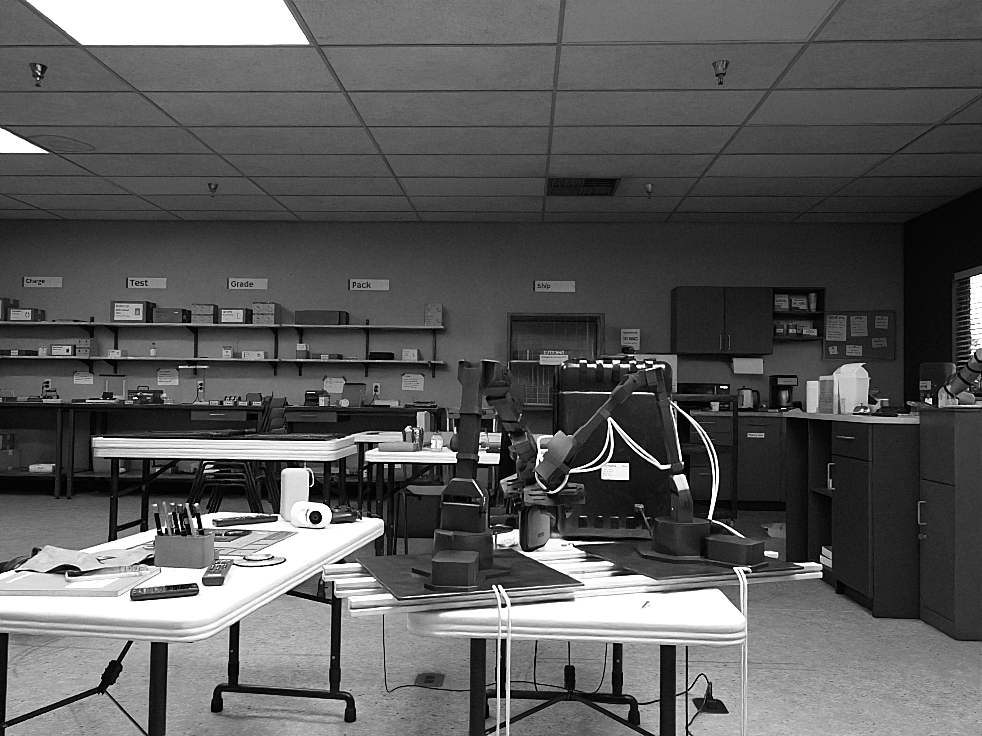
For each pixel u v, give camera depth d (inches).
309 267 324.27
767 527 241.14
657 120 201.65
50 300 328.94
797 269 315.04
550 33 154.32
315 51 163.96
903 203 283.24
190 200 293.15
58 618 58.36
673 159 234.38
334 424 321.92
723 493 290.52
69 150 234.63
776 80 175.31
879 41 155.77
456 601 60.55
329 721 99.65
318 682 112.97
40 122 210.48
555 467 74.38
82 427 326.76
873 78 174.11
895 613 150.84
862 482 154.67
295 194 281.85
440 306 310.95
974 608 137.65
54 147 231.99
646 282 317.68
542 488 79.27
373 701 106.26
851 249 314.28
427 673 116.81
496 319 320.07
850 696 110.79
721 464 290.85
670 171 246.78
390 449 157.68
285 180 263.52
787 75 172.90
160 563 73.28
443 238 322.03
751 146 221.54
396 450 157.55
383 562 69.67
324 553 81.29
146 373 326.17
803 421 202.01
